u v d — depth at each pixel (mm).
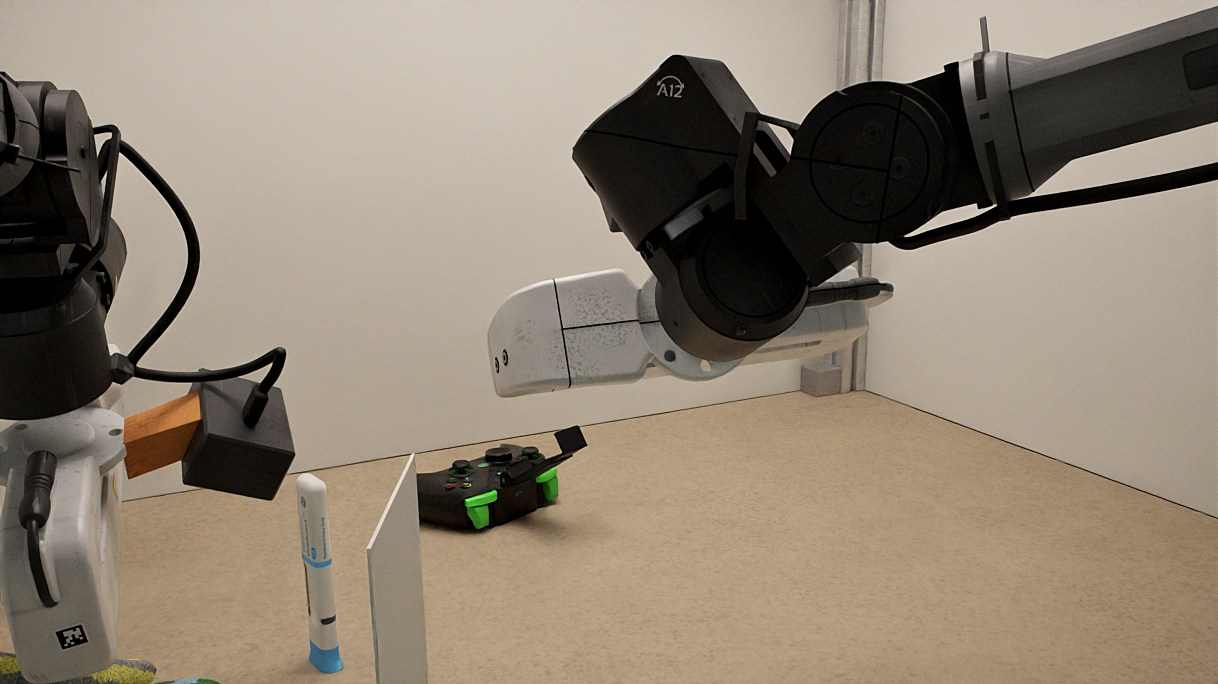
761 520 871
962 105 343
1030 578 758
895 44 1160
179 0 863
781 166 406
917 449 1051
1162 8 861
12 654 517
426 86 977
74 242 410
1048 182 988
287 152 930
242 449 471
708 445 1070
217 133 899
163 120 876
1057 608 711
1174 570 769
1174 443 896
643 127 389
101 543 444
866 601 724
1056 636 673
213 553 814
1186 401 881
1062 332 992
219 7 878
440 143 996
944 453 1038
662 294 425
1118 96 315
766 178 374
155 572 781
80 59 838
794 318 402
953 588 743
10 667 506
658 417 1171
